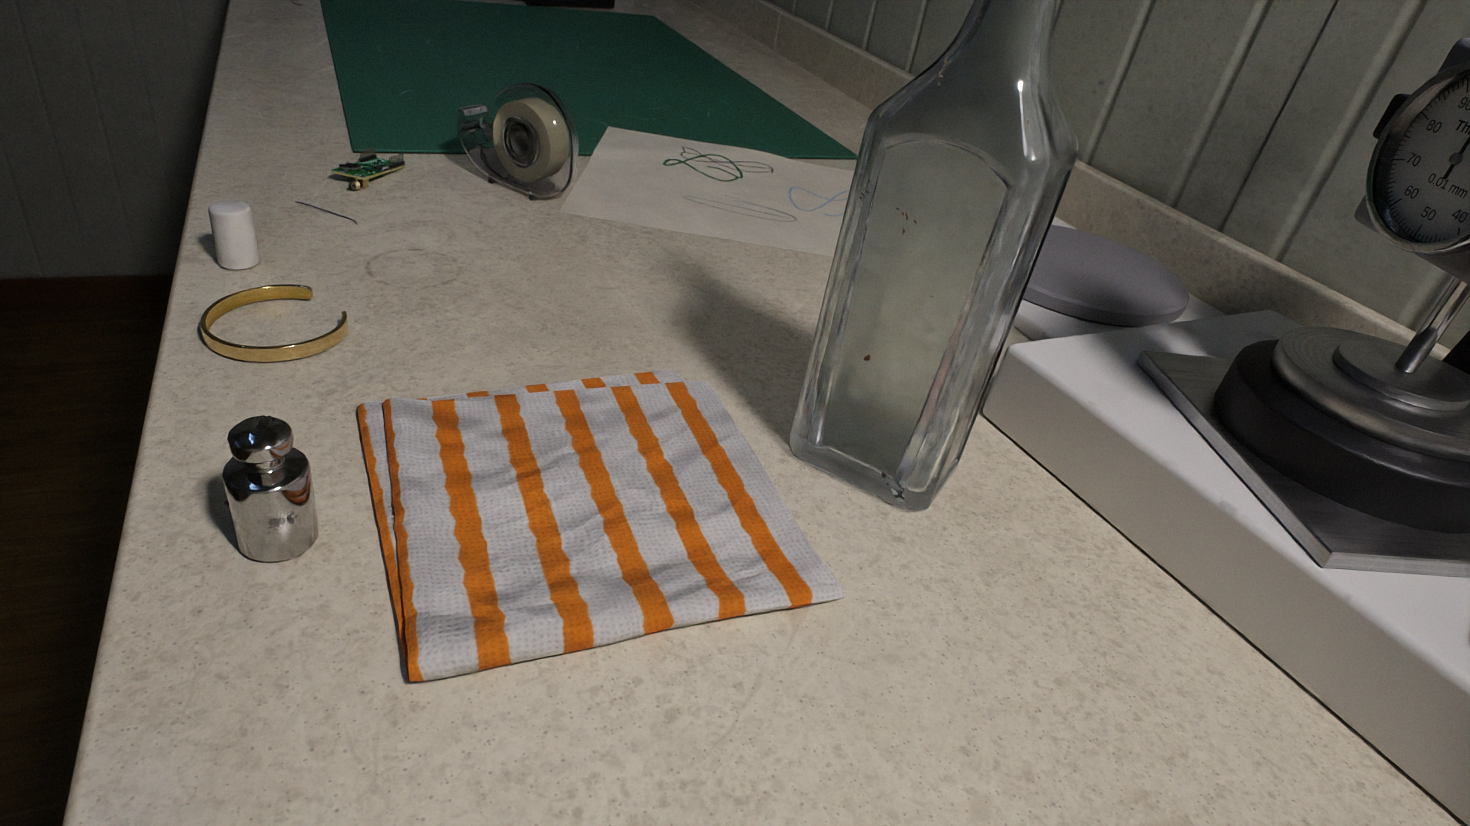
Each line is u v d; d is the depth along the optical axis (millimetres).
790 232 649
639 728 279
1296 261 591
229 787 245
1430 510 337
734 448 404
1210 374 430
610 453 387
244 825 237
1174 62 660
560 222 605
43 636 1314
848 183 764
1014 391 446
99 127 1888
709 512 364
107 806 236
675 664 303
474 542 330
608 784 262
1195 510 365
